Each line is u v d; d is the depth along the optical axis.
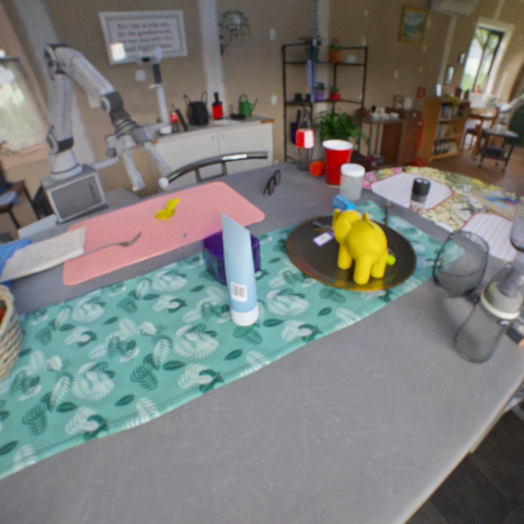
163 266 0.566
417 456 0.268
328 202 0.769
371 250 0.456
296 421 0.315
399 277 0.495
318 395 0.341
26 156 1.757
